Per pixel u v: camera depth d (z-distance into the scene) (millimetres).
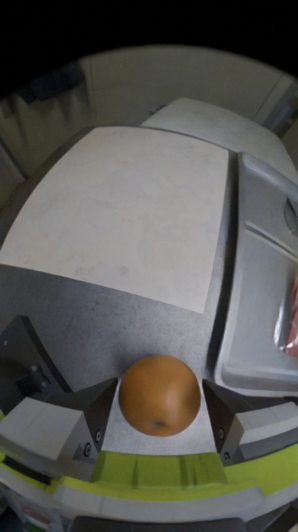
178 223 165
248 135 234
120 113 398
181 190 167
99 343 152
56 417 52
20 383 123
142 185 160
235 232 176
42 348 138
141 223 159
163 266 161
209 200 172
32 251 141
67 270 148
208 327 167
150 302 160
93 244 152
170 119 199
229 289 172
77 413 58
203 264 167
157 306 161
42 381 123
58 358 145
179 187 167
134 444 153
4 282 135
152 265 160
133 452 153
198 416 164
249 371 171
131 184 159
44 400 63
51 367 135
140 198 160
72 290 149
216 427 81
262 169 187
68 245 148
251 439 53
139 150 161
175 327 162
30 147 484
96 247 152
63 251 147
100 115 390
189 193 168
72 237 149
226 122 227
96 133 151
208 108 226
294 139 250
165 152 167
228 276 172
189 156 172
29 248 140
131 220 158
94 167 152
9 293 137
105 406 89
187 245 165
